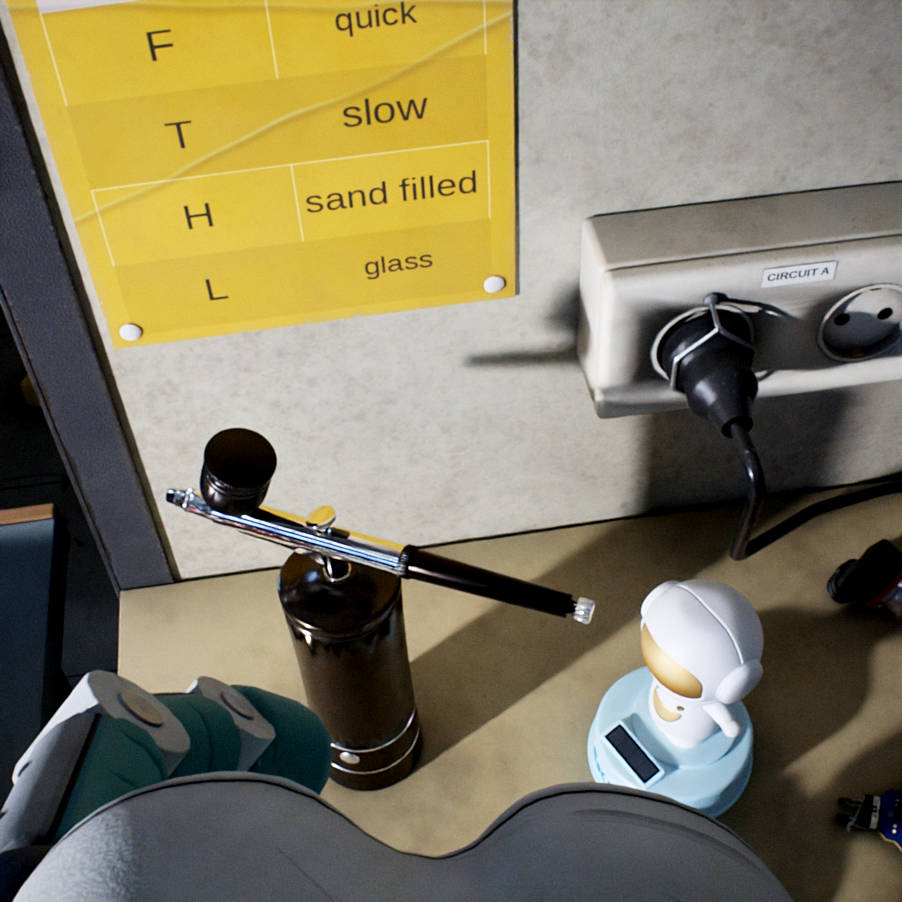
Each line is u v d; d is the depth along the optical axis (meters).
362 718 0.512
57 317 0.505
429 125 0.466
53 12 0.411
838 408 0.622
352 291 0.520
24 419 1.848
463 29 0.439
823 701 0.577
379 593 0.473
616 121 0.478
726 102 0.479
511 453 0.611
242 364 0.543
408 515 0.634
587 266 0.509
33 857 0.121
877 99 0.487
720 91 0.475
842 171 0.512
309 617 0.467
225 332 0.526
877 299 0.513
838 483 0.667
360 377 0.559
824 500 0.647
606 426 0.606
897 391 0.619
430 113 0.463
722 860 0.104
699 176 0.503
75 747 0.151
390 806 0.552
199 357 0.536
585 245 0.507
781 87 0.477
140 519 0.602
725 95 0.476
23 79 0.429
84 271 0.494
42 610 0.680
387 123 0.463
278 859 0.099
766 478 0.655
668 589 0.501
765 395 0.539
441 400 0.577
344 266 0.510
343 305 0.525
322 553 0.458
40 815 0.131
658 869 0.101
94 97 0.437
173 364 0.537
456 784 0.558
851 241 0.492
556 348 0.563
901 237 0.492
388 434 0.588
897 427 0.640
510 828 0.108
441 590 0.630
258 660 0.607
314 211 0.488
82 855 0.103
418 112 0.462
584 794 0.109
